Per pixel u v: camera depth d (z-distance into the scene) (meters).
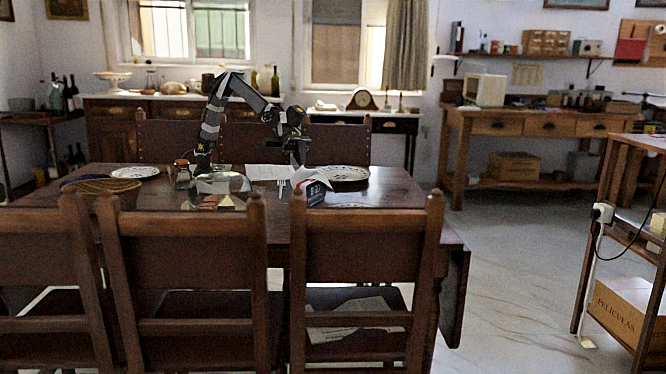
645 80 4.268
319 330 1.359
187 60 4.072
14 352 1.230
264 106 1.721
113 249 1.008
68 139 4.111
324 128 2.274
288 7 3.896
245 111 3.669
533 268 2.861
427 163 4.379
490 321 2.276
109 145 3.682
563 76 4.211
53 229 1.006
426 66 4.062
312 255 1.117
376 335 1.340
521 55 3.904
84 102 3.572
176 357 1.229
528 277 2.742
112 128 3.643
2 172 3.426
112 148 3.691
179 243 1.050
